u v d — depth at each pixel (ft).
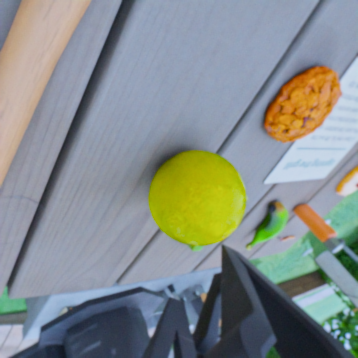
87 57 0.529
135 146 0.708
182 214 0.611
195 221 0.601
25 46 0.390
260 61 0.670
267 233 1.276
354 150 1.202
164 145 0.740
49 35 0.386
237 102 0.732
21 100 0.430
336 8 0.645
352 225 13.000
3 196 0.675
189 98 0.668
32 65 0.404
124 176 0.765
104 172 0.730
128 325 1.254
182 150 0.777
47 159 0.647
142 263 1.151
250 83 0.705
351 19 0.685
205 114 0.719
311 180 1.229
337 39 0.713
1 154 0.475
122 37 0.531
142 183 0.809
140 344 1.207
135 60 0.563
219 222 0.597
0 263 0.843
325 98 0.725
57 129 0.606
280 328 0.321
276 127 0.774
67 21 0.383
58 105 0.572
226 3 0.545
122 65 0.561
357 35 0.731
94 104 0.601
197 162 0.647
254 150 0.902
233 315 0.304
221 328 0.310
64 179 0.703
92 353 1.172
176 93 0.647
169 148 0.754
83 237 0.886
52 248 0.873
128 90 0.601
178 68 0.606
